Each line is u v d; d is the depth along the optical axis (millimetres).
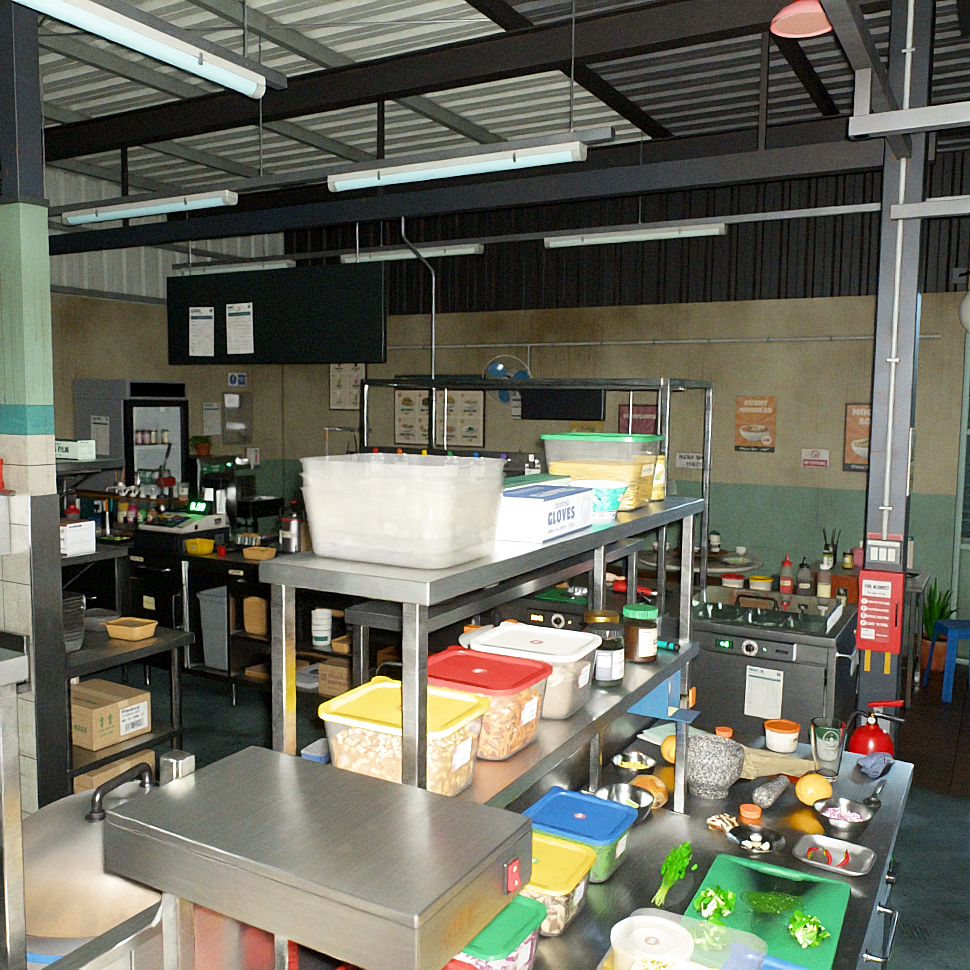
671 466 7484
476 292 8324
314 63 4806
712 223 5621
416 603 1159
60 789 3220
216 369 8650
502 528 1496
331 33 4409
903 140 3143
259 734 5065
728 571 6048
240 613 5501
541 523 1465
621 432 7660
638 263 7561
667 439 3997
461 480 4805
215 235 5628
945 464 6502
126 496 6561
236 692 5530
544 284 7965
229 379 8794
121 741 3593
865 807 2149
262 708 5487
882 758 2513
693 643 2179
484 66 4265
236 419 8881
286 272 5400
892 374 3431
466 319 8322
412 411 8660
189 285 5792
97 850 1488
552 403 5000
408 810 1038
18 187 2987
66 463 3215
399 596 1171
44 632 3134
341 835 977
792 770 2488
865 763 2496
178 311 5856
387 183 3947
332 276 5237
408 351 8655
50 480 3131
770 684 3877
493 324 8191
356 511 5037
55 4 2346
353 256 6939
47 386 3102
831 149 3879
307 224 5273
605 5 4057
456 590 1208
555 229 7901
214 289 5690
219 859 945
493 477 4717
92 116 5832
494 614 2789
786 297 6992
